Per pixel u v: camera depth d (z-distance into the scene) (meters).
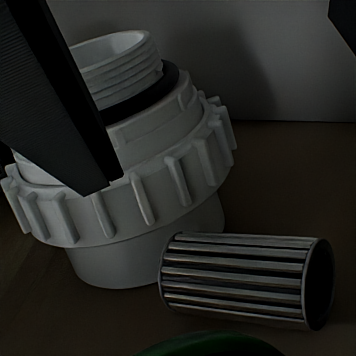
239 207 0.215
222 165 0.183
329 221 0.190
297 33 0.245
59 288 0.201
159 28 0.292
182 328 0.164
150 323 0.170
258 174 0.234
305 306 0.135
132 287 0.187
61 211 0.164
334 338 0.143
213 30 0.272
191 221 0.185
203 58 0.284
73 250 0.190
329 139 0.244
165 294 0.158
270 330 0.153
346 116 0.251
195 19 0.275
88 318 0.181
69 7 0.325
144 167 0.164
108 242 0.169
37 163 0.057
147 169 0.164
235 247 0.149
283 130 0.266
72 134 0.056
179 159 0.167
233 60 0.274
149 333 0.166
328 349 0.140
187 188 0.167
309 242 0.142
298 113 0.267
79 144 0.058
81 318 0.182
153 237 0.179
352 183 0.207
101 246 0.181
